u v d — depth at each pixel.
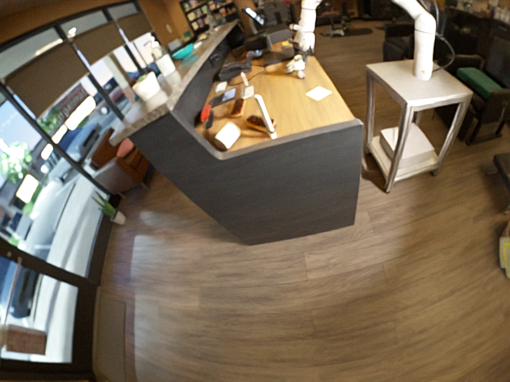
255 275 1.127
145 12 2.439
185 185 0.680
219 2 3.352
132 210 1.825
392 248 0.996
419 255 0.912
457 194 1.014
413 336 0.655
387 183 1.144
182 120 0.476
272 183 0.724
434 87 0.661
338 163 0.670
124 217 1.765
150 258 1.380
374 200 1.206
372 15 3.712
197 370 0.770
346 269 1.013
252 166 0.639
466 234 0.849
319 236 1.177
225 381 0.715
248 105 0.813
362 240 1.084
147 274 1.289
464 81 1.002
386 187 1.182
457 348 0.494
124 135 0.436
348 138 0.579
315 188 0.779
